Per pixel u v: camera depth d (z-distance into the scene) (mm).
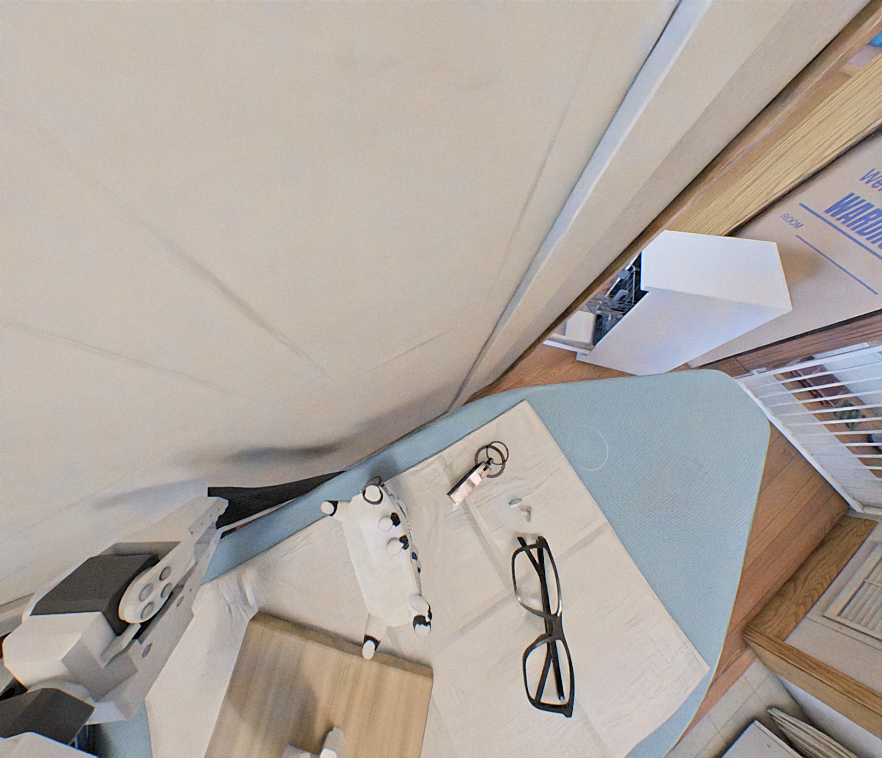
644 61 83
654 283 697
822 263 695
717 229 828
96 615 79
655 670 184
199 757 167
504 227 134
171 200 54
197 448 171
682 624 198
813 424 924
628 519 229
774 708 730
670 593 206
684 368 1201
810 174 626
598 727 173
